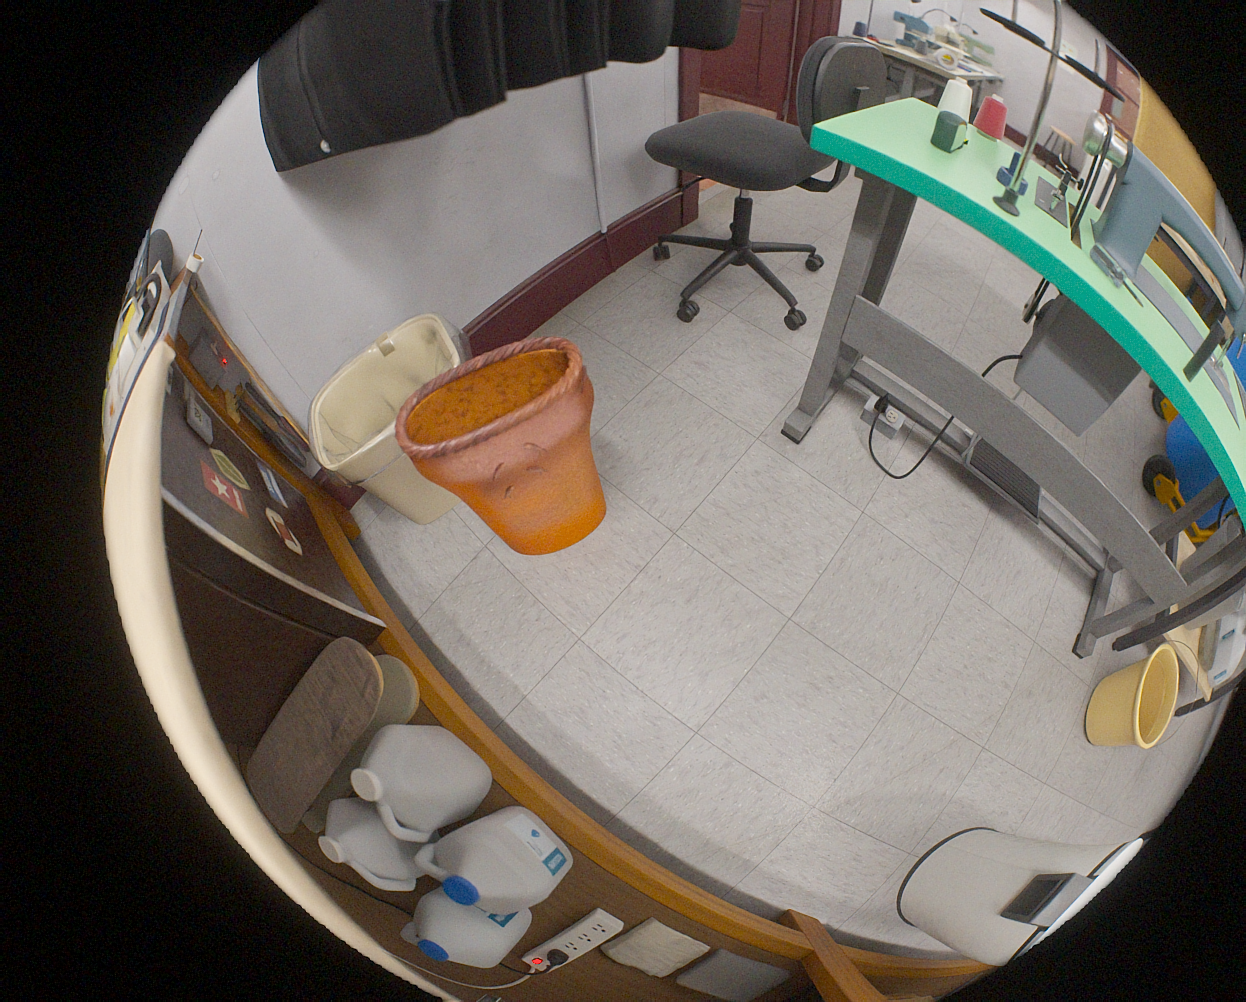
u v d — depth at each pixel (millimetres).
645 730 829
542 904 447
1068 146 2431
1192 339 379
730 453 1128
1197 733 501
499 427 580
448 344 817
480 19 204
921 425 1178
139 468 108
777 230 1574
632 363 1253
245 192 357
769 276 1284
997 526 1038
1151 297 404
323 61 172
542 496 786
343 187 563
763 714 847
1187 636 590
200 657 263
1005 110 532
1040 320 609
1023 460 724
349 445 847
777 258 1487
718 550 1016
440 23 183
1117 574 946
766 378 1235
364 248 702
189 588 246
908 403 1149
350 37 151
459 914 313
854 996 201
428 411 639
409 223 762
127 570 71
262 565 369
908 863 638
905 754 785
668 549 1015
